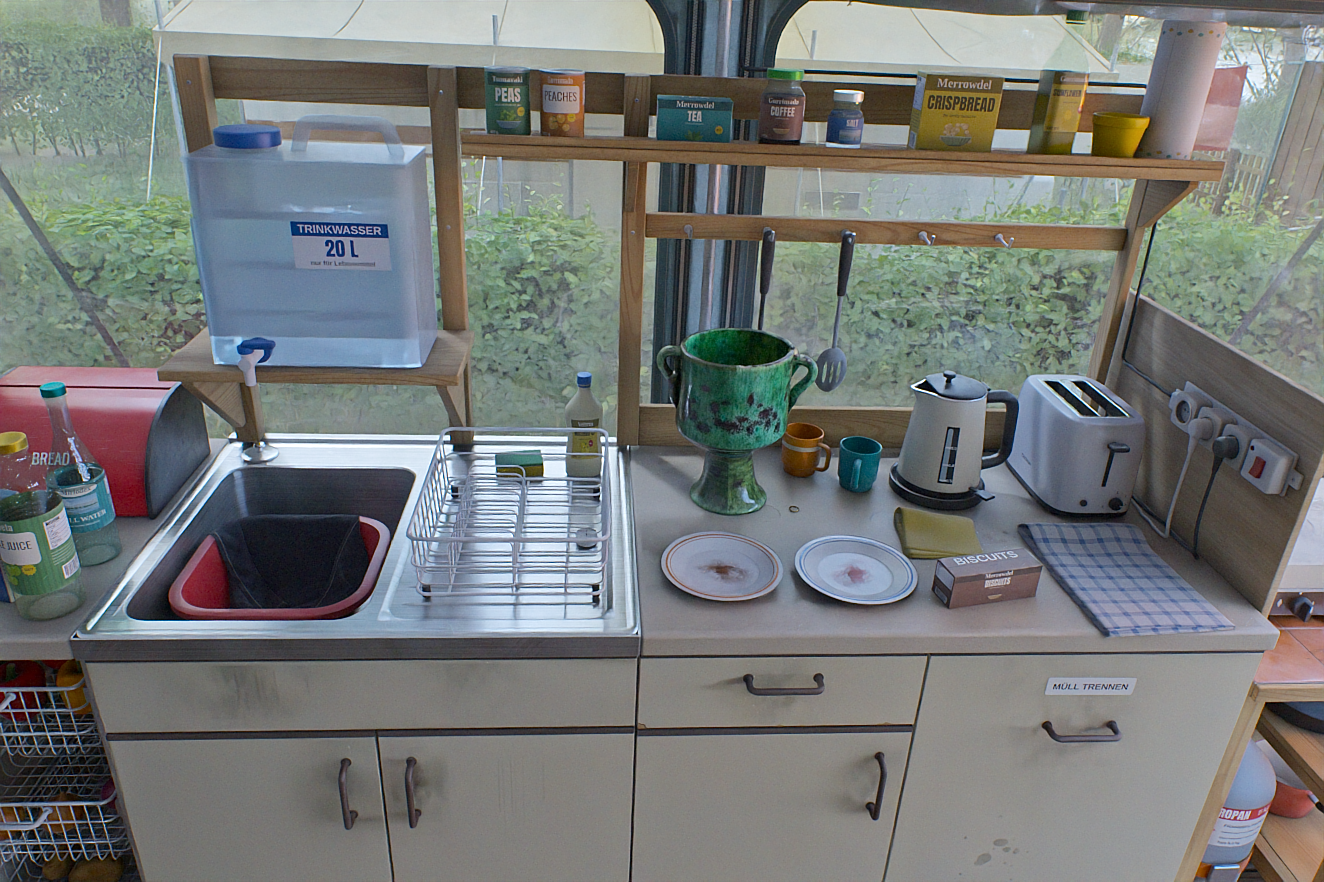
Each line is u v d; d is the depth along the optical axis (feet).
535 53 15.102
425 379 5.136
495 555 5.068
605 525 4.825
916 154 5.077
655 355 6.355
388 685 4.564
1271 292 8.034
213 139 5.260
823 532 5.426
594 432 5.799
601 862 5.186
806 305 14.148
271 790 4.798
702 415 5.244
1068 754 5.080
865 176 22.114
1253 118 63.062
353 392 14.801
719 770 4.953
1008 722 4.950
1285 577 5.431
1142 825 5.361
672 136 5.080
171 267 12.704
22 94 37.284
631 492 5.771
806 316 14.116
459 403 5.765
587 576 4.936
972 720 4.926
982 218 14.660
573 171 21.511
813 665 4.695
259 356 4.956
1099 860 5.463
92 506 4.670
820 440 5.939
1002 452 5.882
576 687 4.650
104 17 36.566
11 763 5.664
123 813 4.877
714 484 5.582
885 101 5.539
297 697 4.557
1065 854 5.420
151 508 5.187
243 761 4.704
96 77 36.424
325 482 5.898
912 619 4.703
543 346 13.808
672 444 6.347
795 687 4.747
